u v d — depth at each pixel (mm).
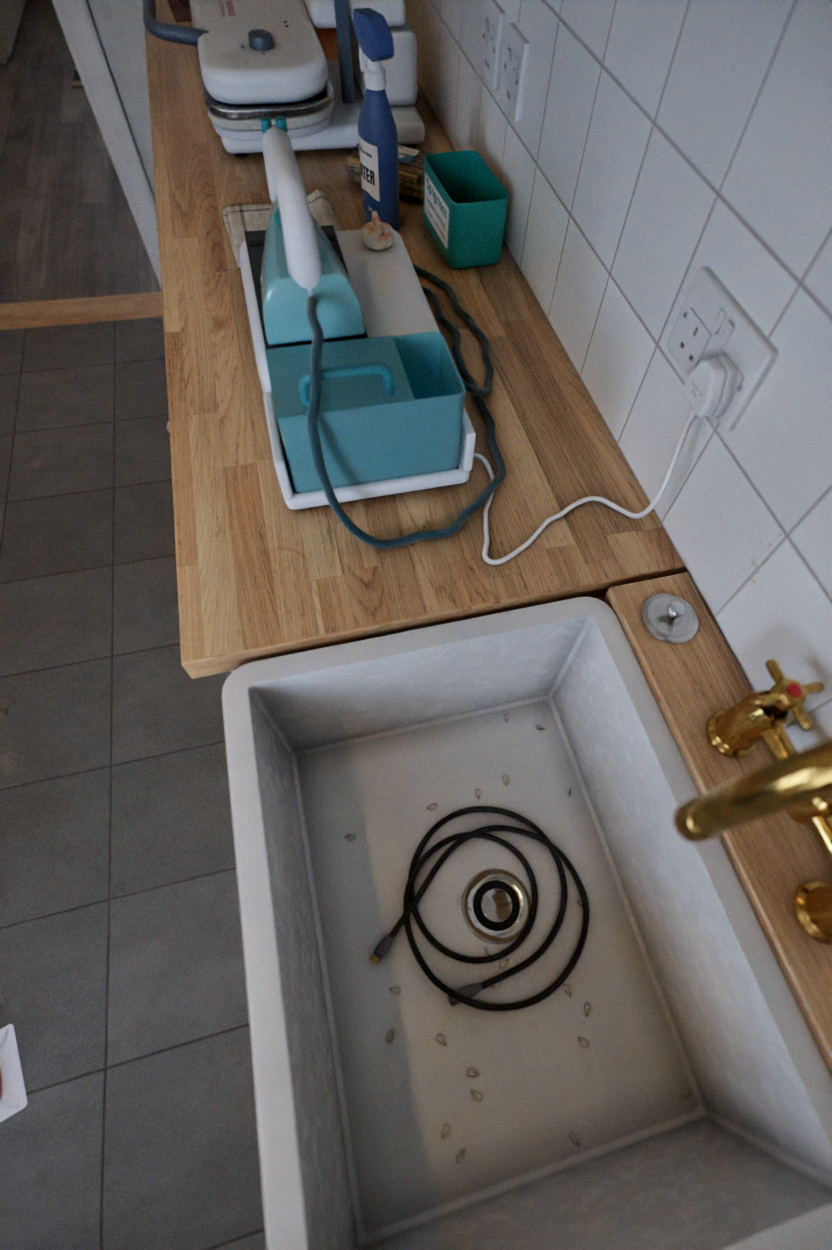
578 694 775
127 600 1700
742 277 536
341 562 688
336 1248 492
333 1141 562
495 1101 640
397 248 797
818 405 484
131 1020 1211
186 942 1284
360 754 823
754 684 631
